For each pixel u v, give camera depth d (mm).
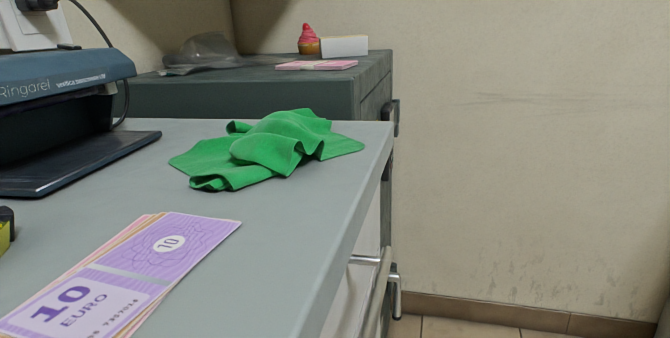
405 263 1344
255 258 235
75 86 382
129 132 496
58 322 188
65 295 208
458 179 1171
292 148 347
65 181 356
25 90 332
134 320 188
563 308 1251
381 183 953
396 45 1064
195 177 344
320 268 222
